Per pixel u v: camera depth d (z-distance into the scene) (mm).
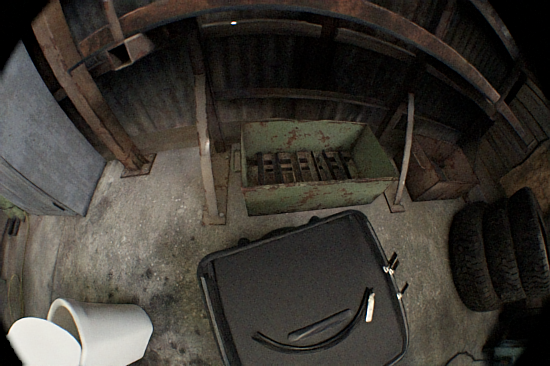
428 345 370
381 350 228
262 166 697
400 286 522
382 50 404
